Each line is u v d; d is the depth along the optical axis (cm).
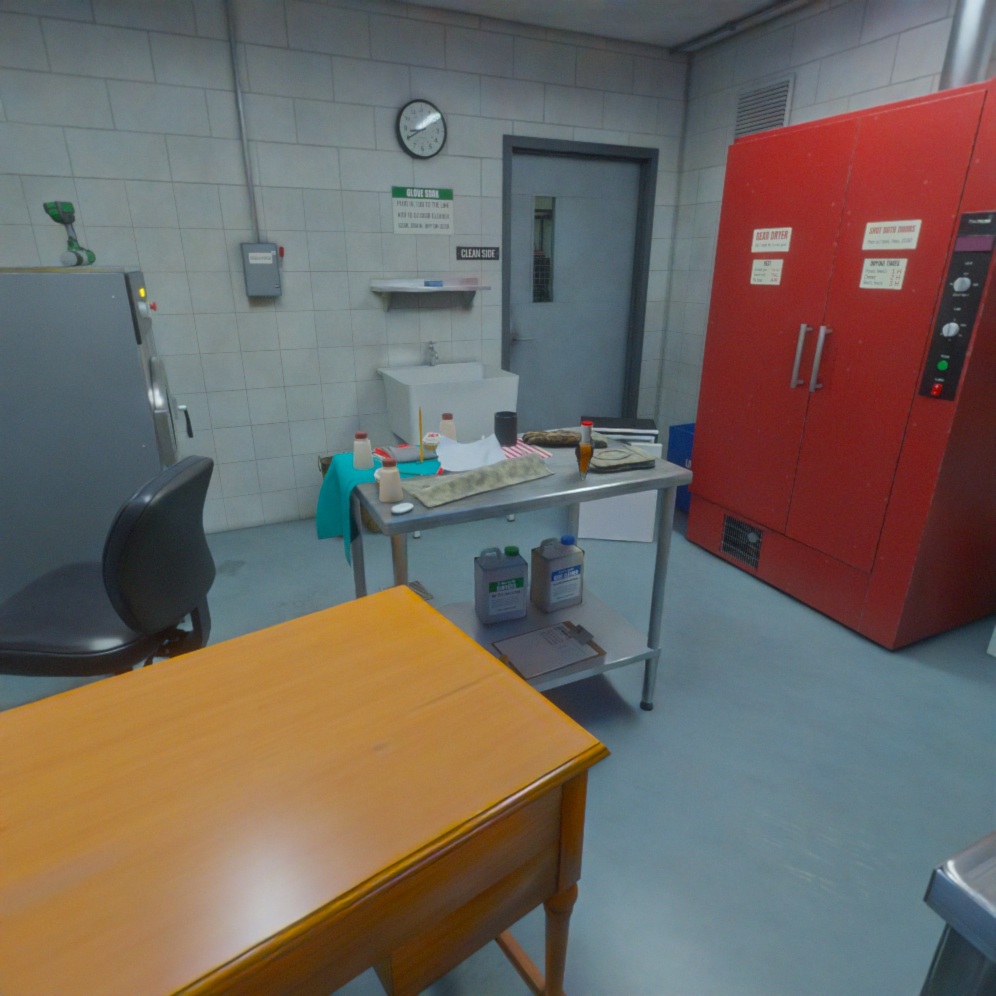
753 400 293.7
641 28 351.1
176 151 297.9
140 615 165.3
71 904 71.6
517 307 405.9
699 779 189.5
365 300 356.3
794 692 228.1
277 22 298.2
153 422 240.9
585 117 375.7
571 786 96.0
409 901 81.9
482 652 118.1
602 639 215.6
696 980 136.3
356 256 346.7
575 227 404.9
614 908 151.5
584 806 99.9
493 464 179.5
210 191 308.6
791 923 148.1
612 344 445.5
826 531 268.3
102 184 290.2
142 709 102.9
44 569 241.0
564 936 108.9
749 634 263.8
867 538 251.5
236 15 290.9
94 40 273.2
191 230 310.5
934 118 207.5
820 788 186.3
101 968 65.1
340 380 364.8
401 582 160.5
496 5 320.2
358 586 215.1
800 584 285.2
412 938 84.5
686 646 255.5
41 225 285.8
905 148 217.1
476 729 98.6
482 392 339.9
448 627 126.2
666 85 390.7
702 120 390.9
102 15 271.7
